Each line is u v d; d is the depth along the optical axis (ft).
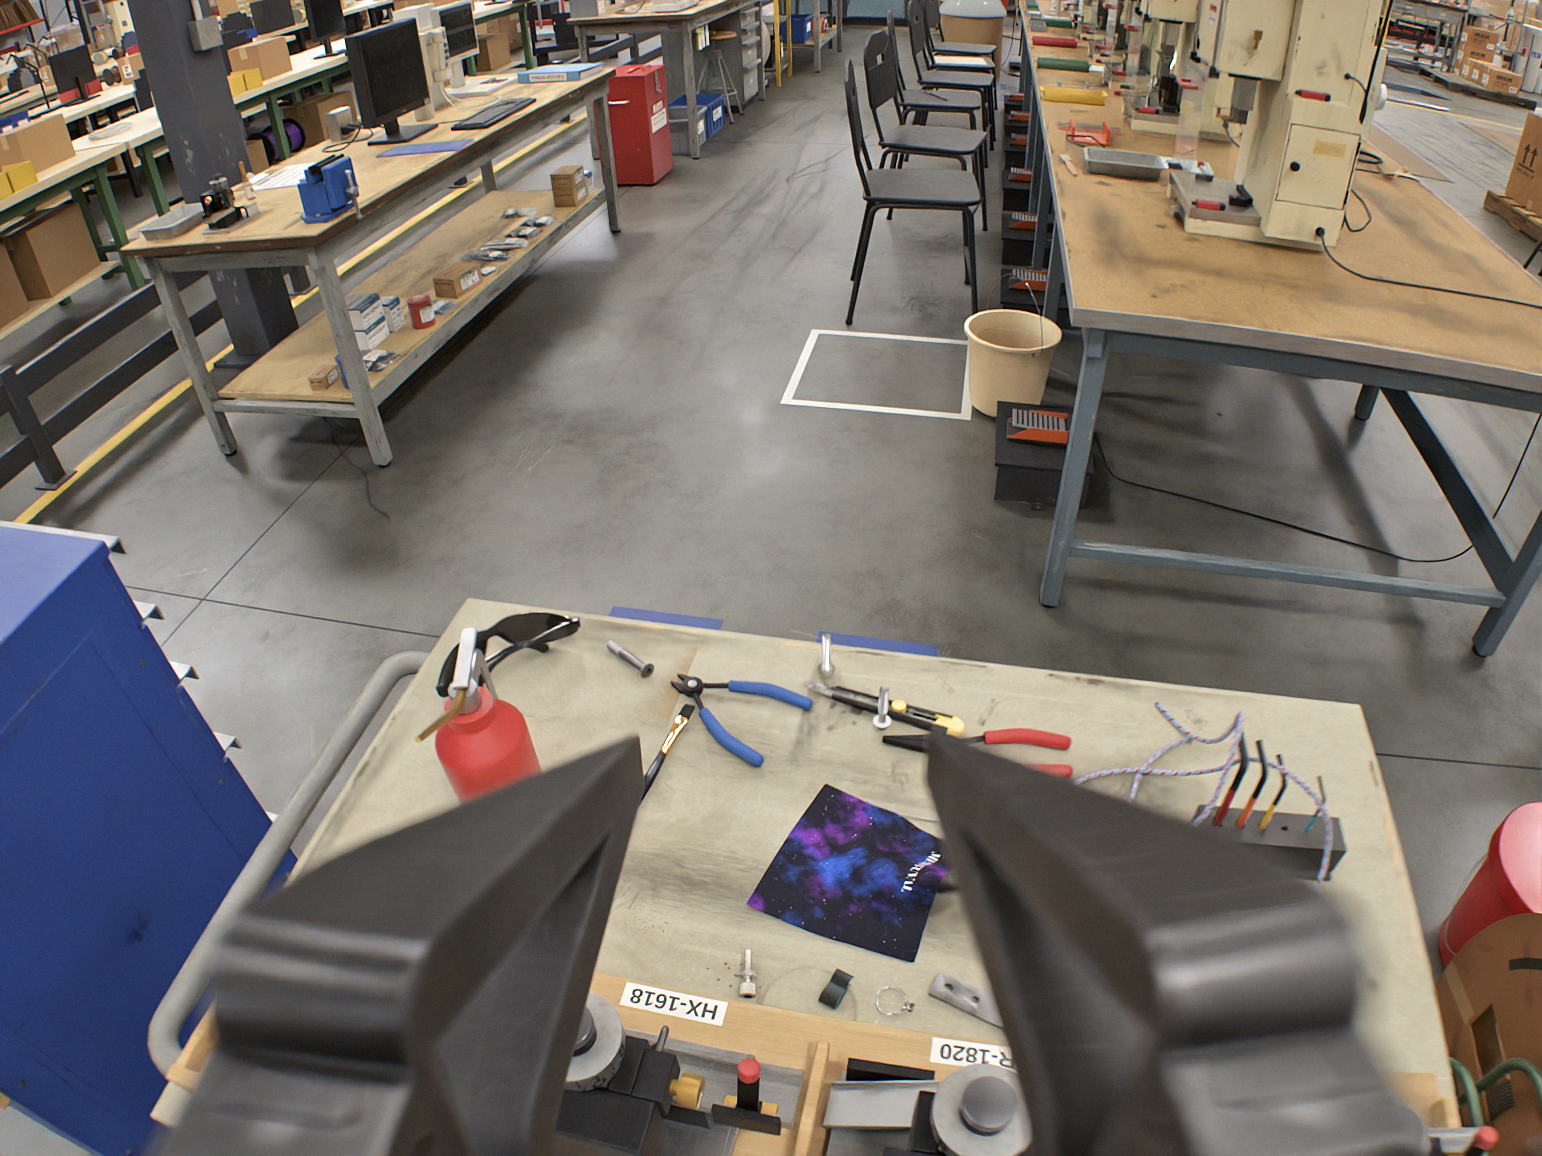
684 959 2.038
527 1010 0.339
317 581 7.409
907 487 8.159
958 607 6.927
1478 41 29.935
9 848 2.482
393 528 7.949
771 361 10.117
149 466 9.066
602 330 10.932
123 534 8.089
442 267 11.015
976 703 2.615
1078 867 0.276
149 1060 3.092
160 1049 1.937
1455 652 6.316
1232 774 2.370
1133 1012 0.236
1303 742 2.437
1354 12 4.969
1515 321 5.268
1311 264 5.866
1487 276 5.914
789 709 2.623
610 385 9.820
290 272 12.511
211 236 7.298
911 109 13.944
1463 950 3.280
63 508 8.529
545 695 2.688
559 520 7.942
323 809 5.603
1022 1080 0.330
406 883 0.267
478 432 9.174
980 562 7.329
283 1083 0.209
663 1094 1.417
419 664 3.028
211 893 3.487
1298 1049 0.213
